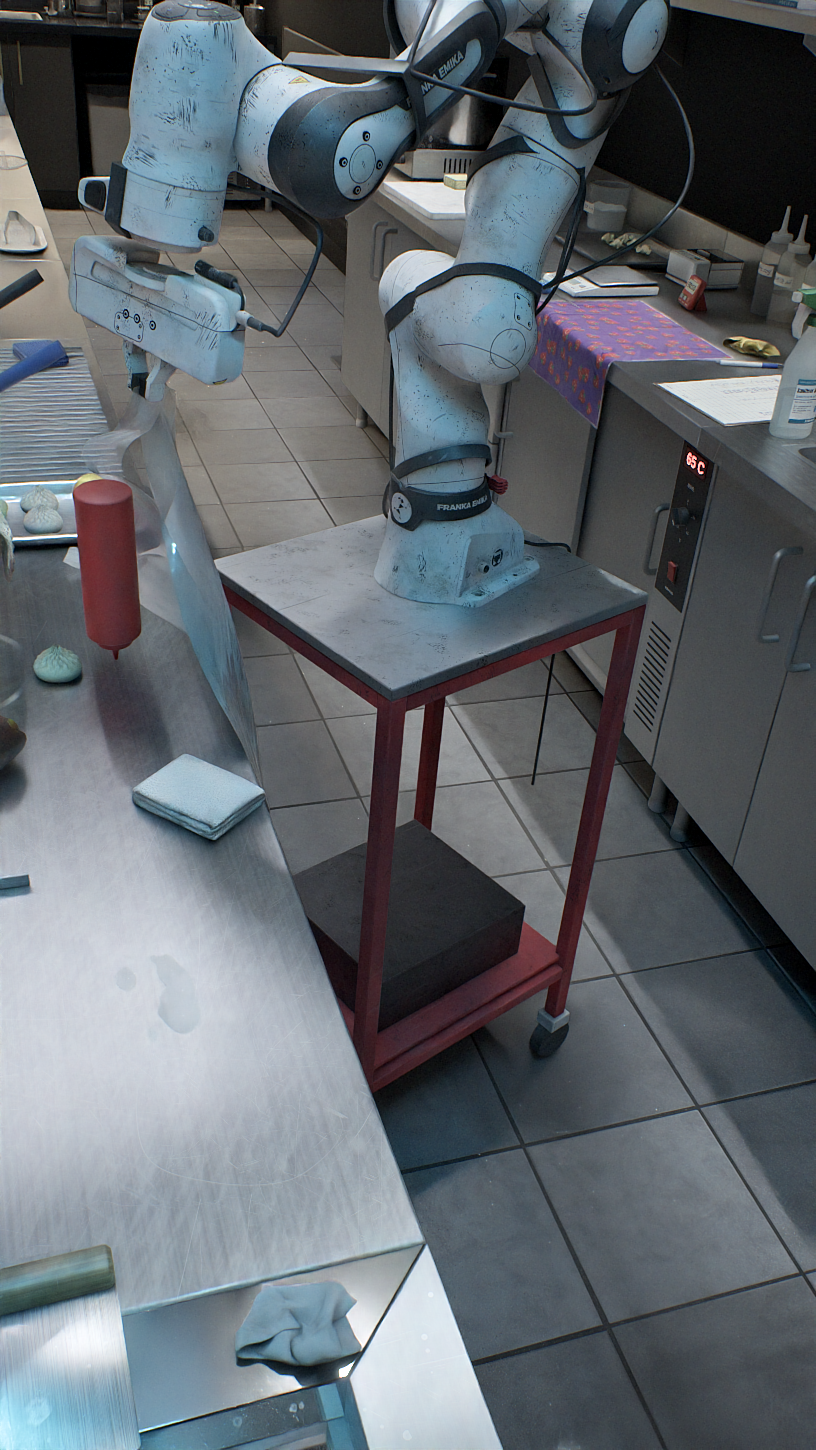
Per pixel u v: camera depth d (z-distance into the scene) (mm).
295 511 3855
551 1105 2020
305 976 958
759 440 2124
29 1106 838
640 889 2483
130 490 1214
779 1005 2245
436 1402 694
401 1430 680
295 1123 843
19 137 6689
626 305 2788
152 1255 755
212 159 1044
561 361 2630
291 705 2942
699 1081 2085
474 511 1538
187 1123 836
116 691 1268
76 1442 660
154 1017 912
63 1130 824
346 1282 750
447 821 2619
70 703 1244
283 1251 764
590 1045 2133
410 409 1479
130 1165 806
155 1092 856
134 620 1278
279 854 1075
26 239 2843
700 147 3169
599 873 2514
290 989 945
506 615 1560
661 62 3298
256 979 951
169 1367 699
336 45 5964
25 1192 784
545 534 2993
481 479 1534
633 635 1665
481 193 1367
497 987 1919
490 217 1360
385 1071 1789
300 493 3972
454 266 1367
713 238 3123
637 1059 2115
